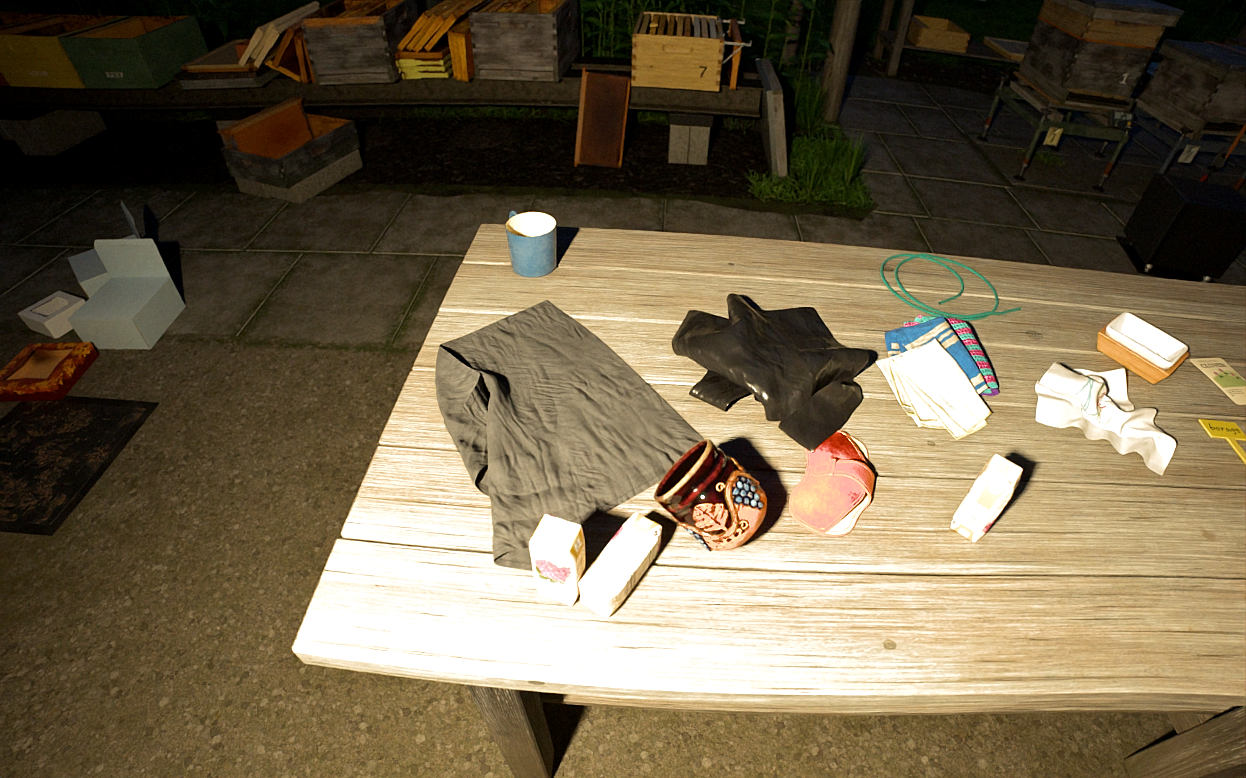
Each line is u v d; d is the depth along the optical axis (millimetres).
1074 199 3215
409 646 576
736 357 828
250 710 1205
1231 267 2770
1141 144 4020
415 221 2693
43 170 3100
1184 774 1038
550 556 555
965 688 559
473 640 585
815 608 622
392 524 676
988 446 791
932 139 3701
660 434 788
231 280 2344
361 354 2040
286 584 1426
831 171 3150
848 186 3001
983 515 649
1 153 3250
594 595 584
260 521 1550
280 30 2626
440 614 603
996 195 3167
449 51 2894
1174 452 792
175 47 2964
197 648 1291
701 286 1029
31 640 1276
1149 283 1122
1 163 3145
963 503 669
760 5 6325
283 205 2800
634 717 1252
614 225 2701
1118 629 602
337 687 1258
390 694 1257
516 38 2745
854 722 1249
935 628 606
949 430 808
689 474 610
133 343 2001
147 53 2791
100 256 2046
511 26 2717
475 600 616
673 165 3182
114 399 1841
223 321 2153
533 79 2874
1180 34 7313
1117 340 917
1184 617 612
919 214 2930
